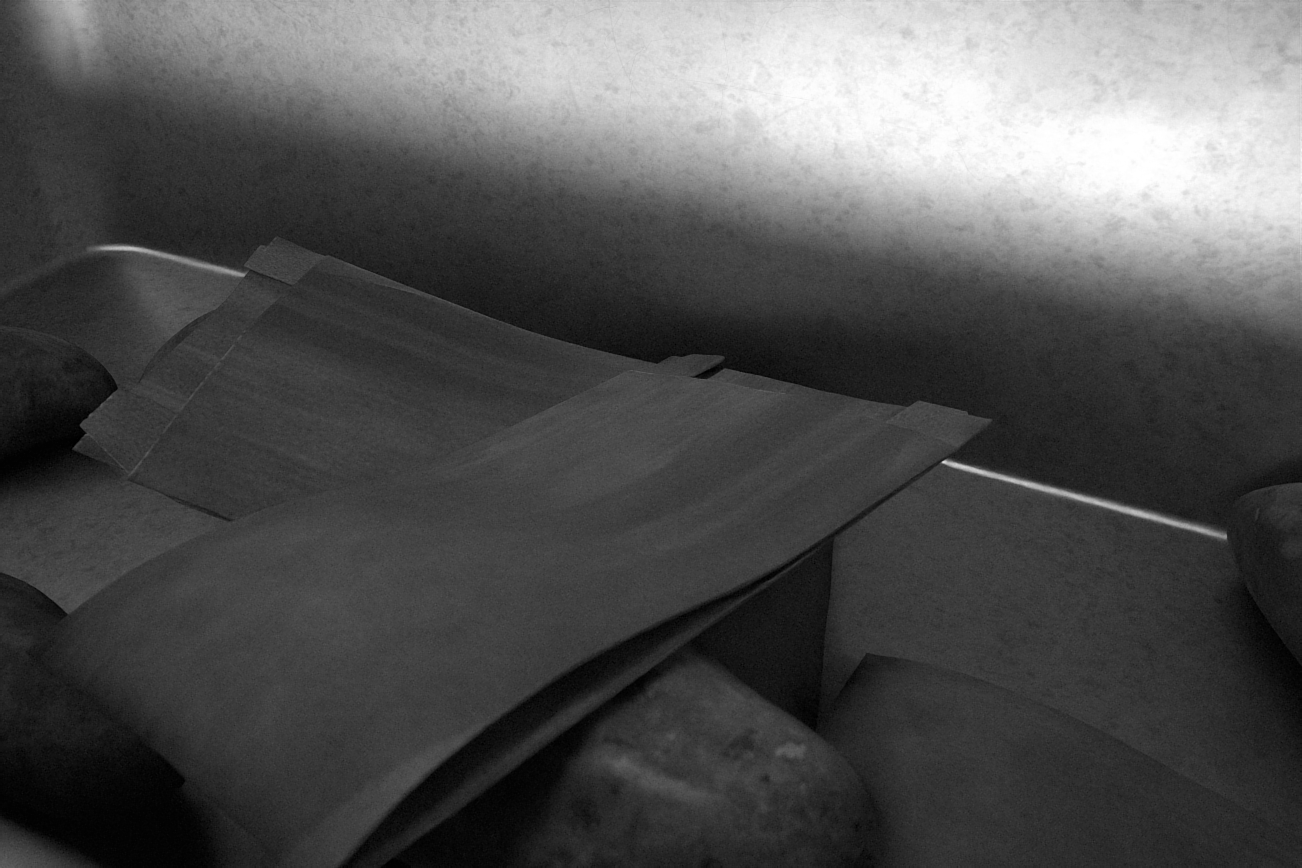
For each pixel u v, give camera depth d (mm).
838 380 510
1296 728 387
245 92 577
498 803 276
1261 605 408
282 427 401
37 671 332
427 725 242
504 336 478
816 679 392
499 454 400
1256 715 392
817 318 500
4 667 330
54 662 307
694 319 527
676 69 474
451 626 264
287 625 271
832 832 262
